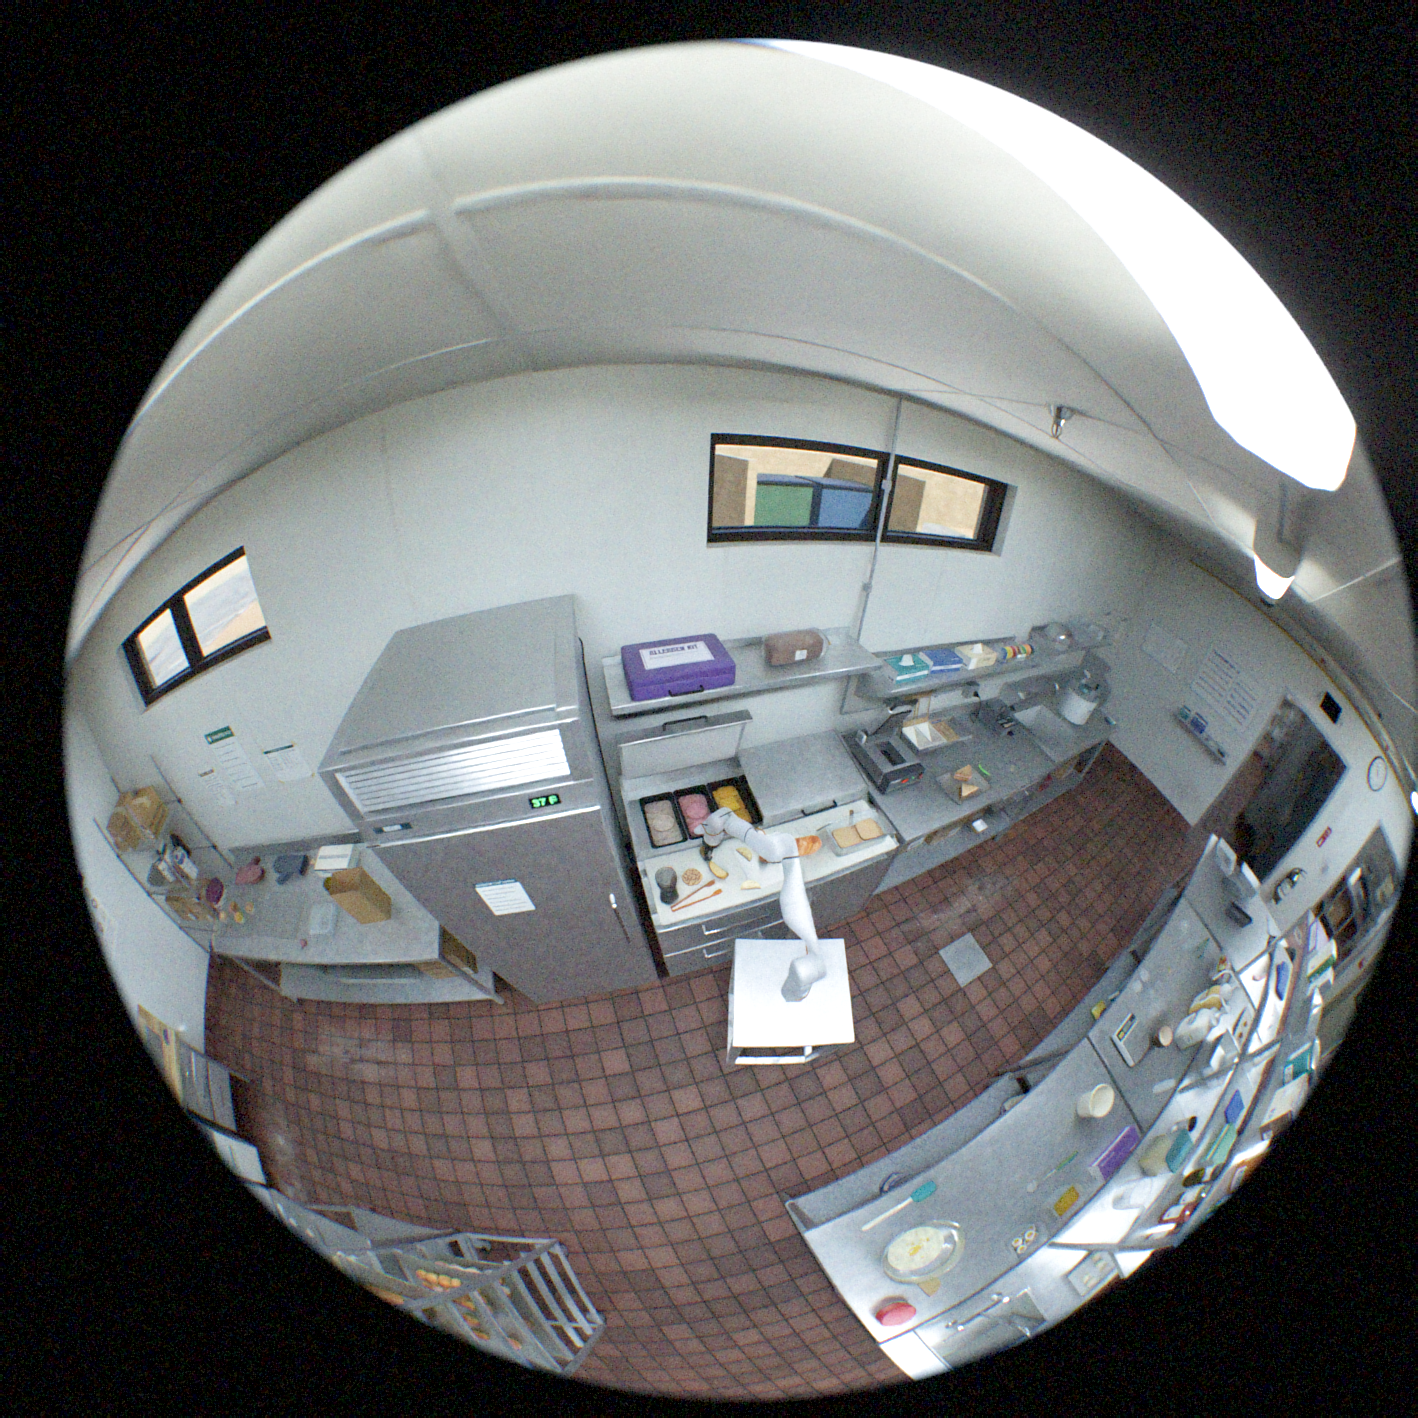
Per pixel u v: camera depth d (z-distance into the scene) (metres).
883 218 0.162
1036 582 2.350
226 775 1.008
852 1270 0.444
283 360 0.141
